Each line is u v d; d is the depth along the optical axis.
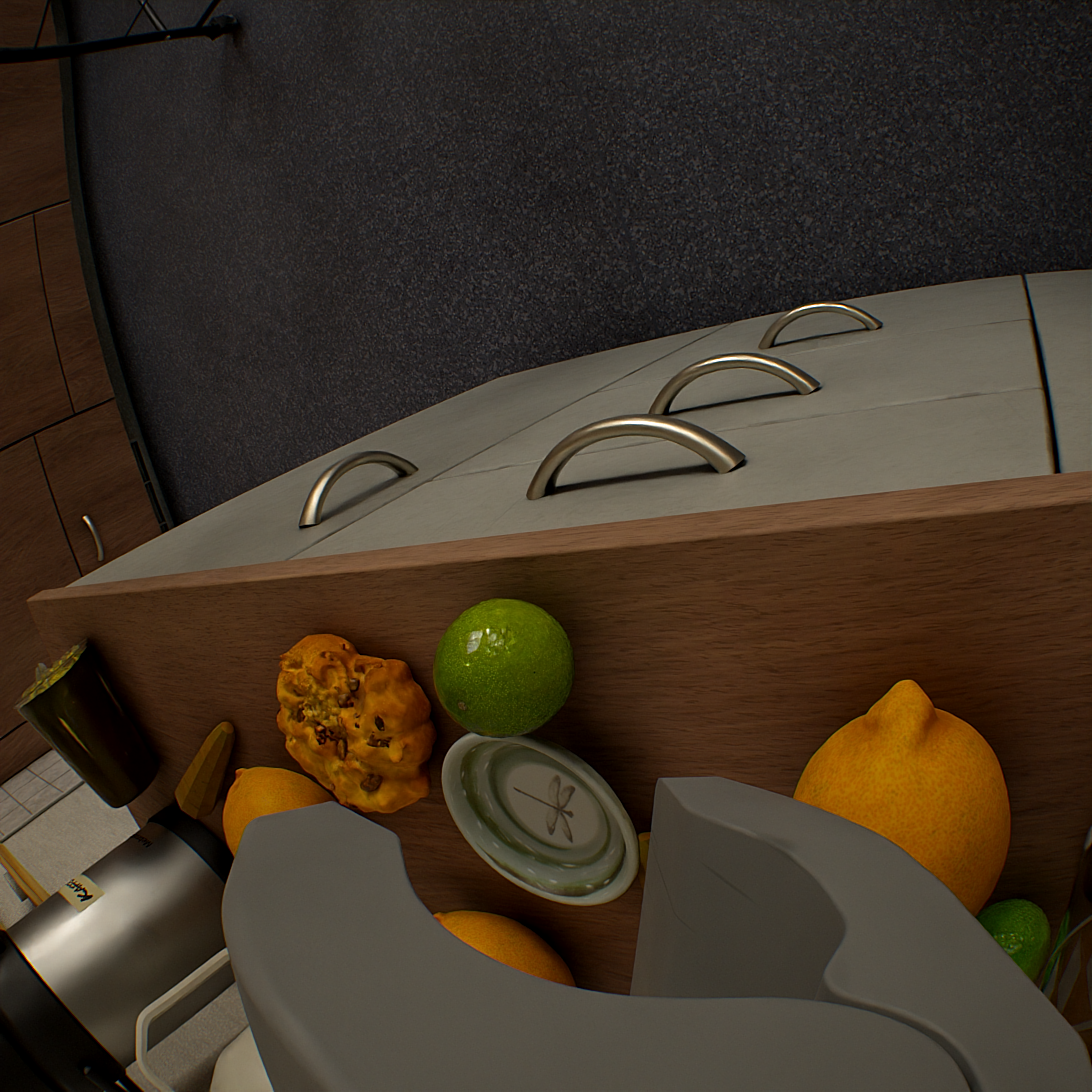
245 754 0.510
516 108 1.149
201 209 1.597
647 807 0.334
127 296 1.866
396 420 1.534
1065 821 0.231
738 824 0.117
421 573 0.348
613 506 0.364
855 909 0.087
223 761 0.506
